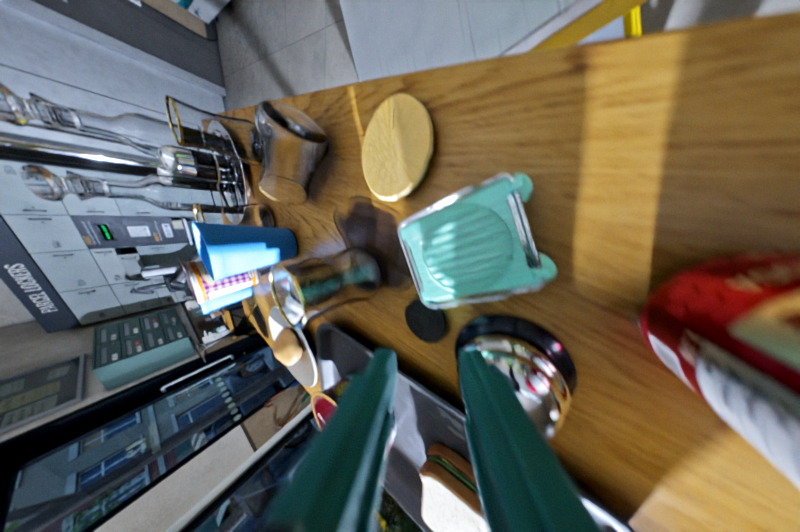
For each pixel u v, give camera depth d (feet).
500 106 0.326
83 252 5.364
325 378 0.964
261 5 4.955
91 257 5.508
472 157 0.374
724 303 0.172
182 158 0.829
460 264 0.377
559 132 0.292
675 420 0.296
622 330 0.308
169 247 6.847
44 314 5.169
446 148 0.397
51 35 4.716
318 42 4.177
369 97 0.469
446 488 0.519
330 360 0.936
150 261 6.563
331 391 0.727
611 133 0.261
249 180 1.020
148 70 6.074
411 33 0.572
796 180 0.192
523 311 0.393
